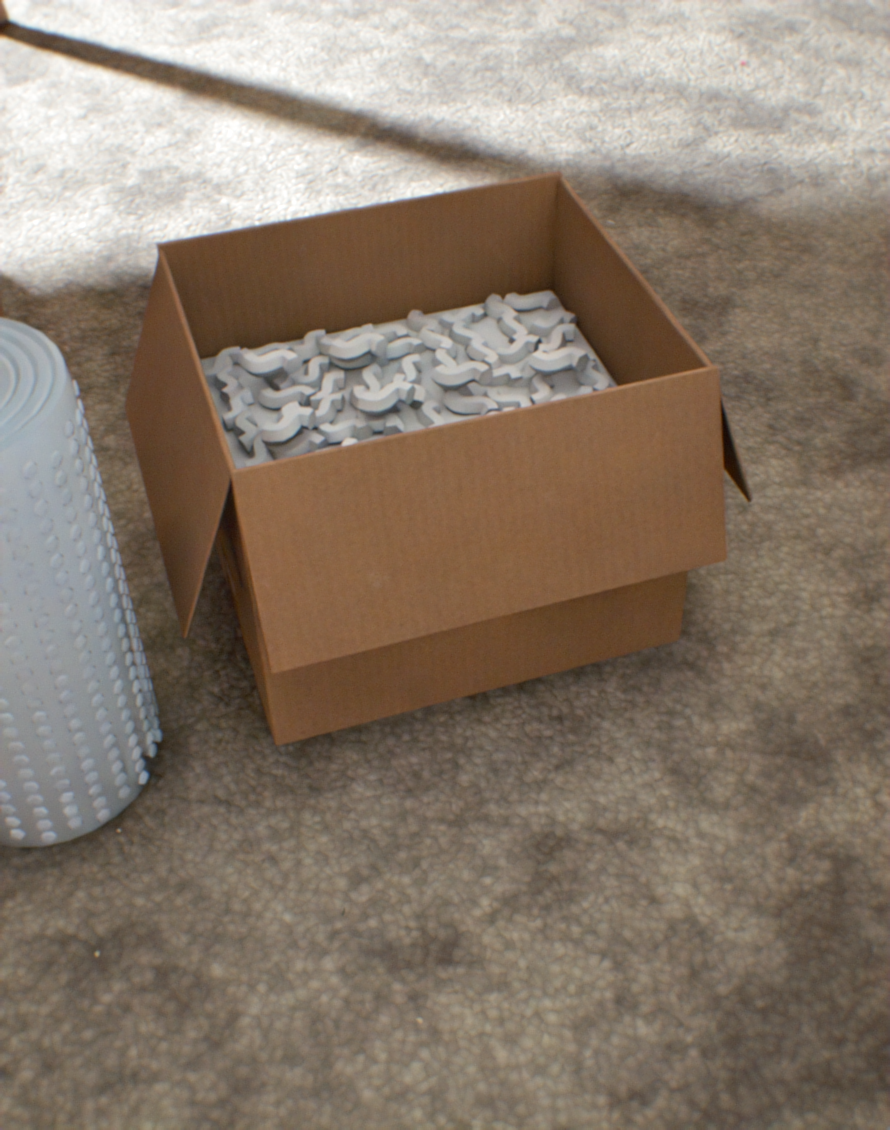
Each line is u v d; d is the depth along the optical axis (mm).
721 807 875
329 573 792
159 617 1006
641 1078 746
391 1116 733
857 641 977
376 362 977
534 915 821
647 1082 745
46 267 1359
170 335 891
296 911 826
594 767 900
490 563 820
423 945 807
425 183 1470
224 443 779
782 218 1405
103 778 847
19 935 817
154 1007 781
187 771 903
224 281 964
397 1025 771
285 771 902
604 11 1793
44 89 1652
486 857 850
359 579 799
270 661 802
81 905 831
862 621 992
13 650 745
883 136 1530
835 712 930
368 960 801
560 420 800
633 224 1399
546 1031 767
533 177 989
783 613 999
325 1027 771
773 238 1376
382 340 963
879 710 931
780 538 1056
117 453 1146
